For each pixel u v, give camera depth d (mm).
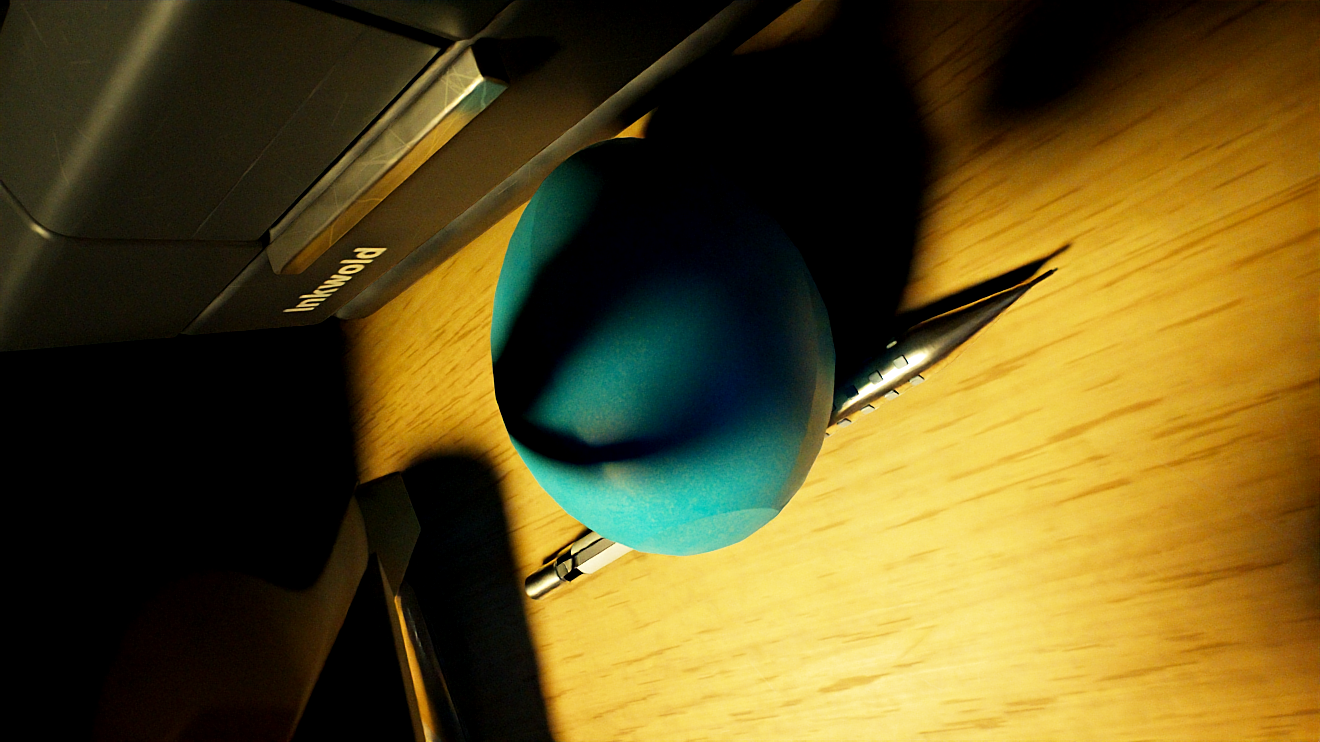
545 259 105
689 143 149
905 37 123
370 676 77
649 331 95
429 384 210
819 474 144
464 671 222
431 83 106
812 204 136
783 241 110
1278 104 98
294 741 73
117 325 149
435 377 208
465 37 99
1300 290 99
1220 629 111
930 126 123
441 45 100
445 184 141
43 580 205
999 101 116
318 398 244
